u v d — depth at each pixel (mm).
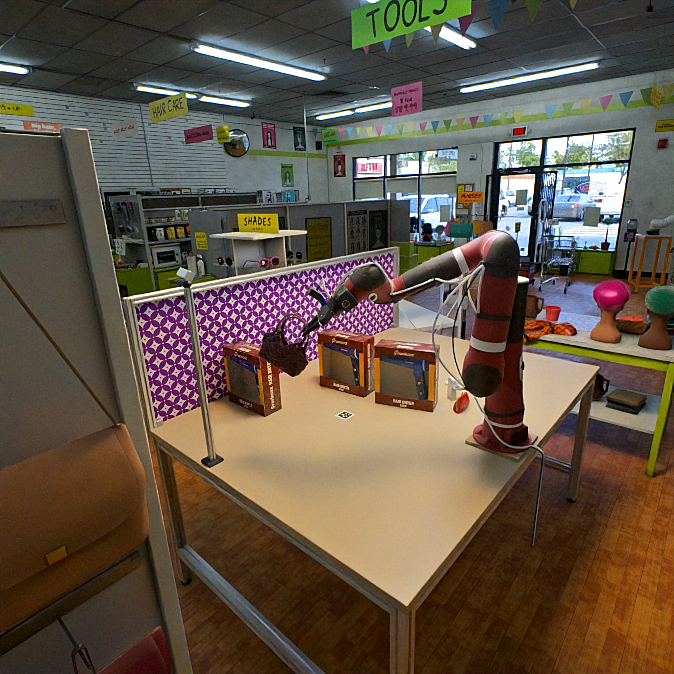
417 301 7299
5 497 521
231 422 1865
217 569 2161
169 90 7656
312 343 2511
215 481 1549
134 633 833
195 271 5366
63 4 4312
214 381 2054
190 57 6039
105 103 8232
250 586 2060
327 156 12879
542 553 2185
